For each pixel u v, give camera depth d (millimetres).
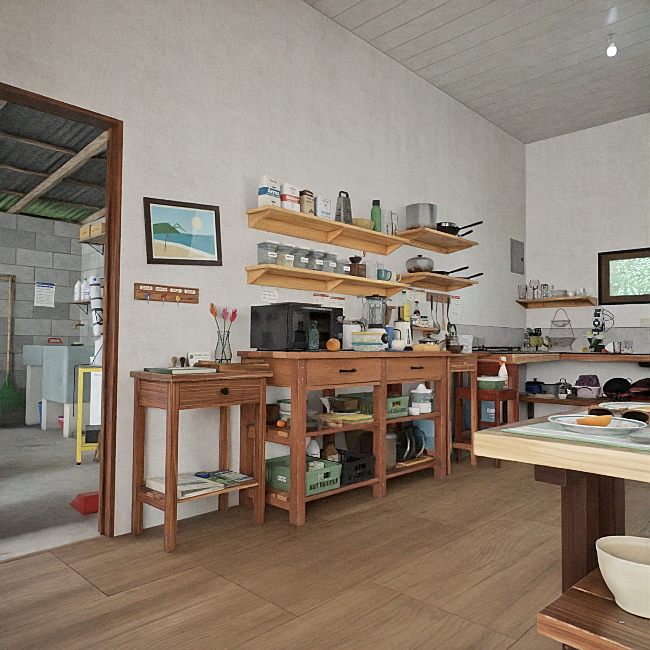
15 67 2326
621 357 4750
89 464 4118
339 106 3840
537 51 4187
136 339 2700
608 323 5452
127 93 2691
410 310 4424
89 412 5365
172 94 2874
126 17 2696
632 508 3123
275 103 3402
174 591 2030
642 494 3421
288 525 2778
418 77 4577
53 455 4432
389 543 2540
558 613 990
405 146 4419
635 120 5340
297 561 2320
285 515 2939
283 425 3025
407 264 4243
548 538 2625
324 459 3174
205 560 2322
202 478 2747
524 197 6077
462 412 4827
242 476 2851
